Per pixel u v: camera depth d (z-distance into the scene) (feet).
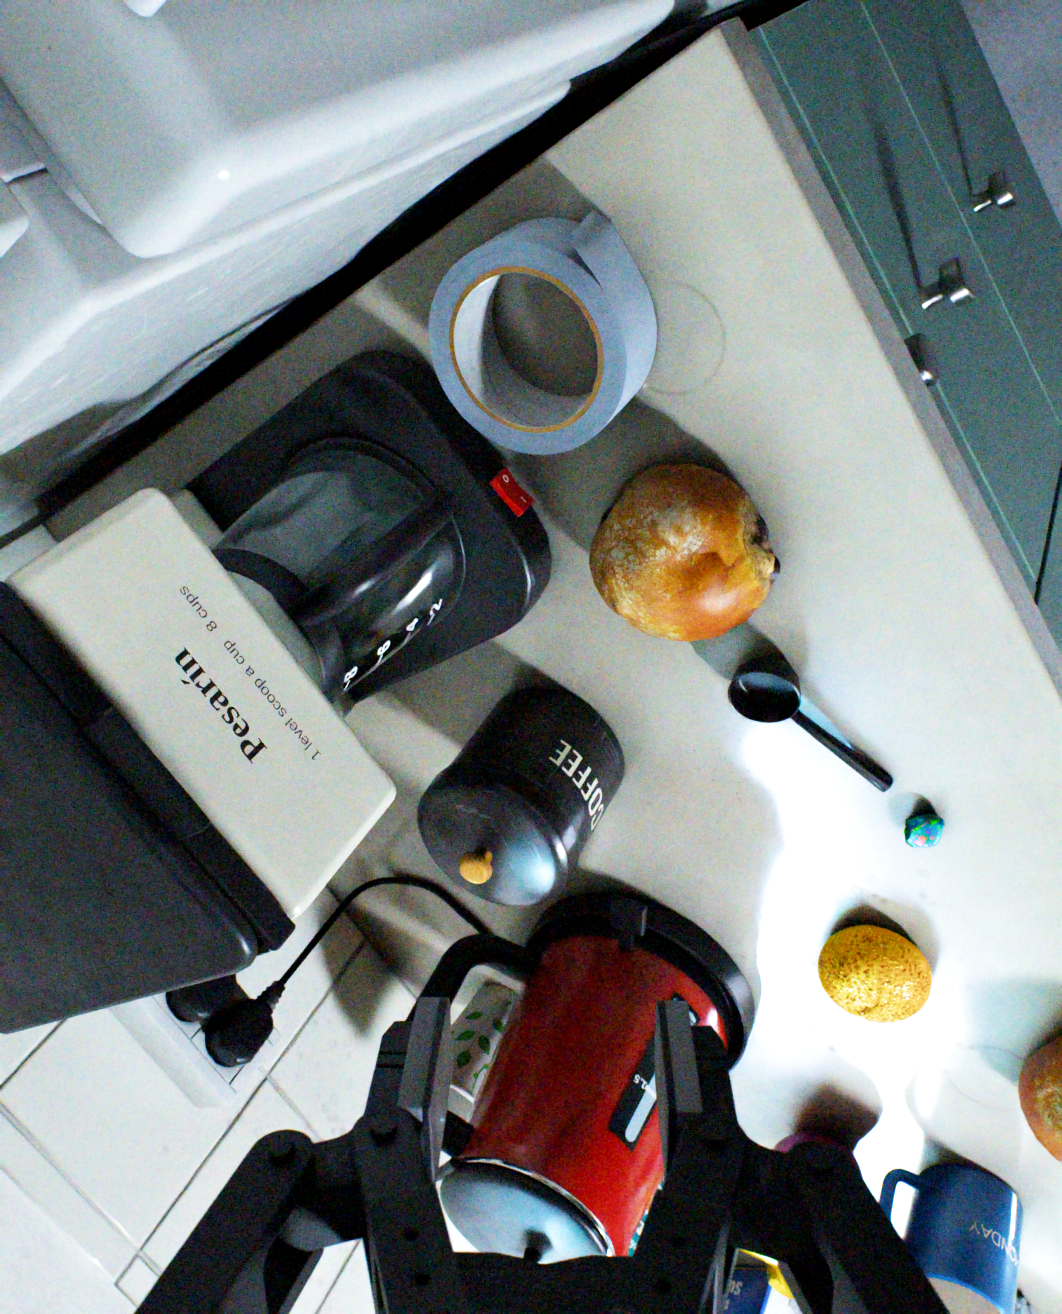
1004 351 2.929
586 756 2.412
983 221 3.147
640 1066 2.507
